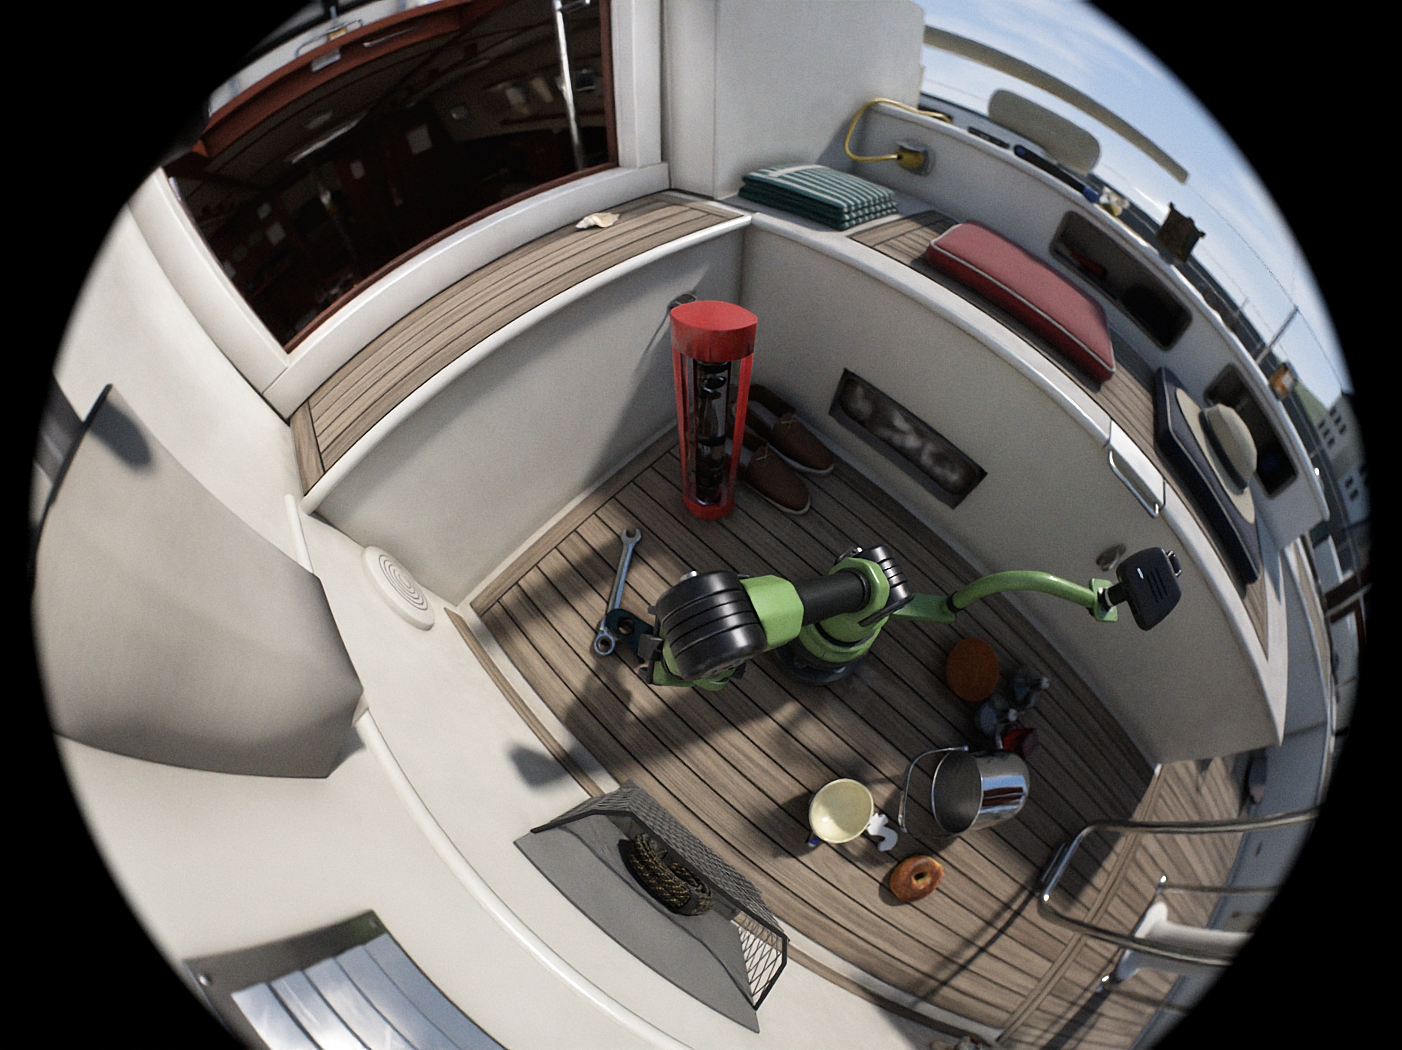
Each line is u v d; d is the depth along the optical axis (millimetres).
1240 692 258
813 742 636
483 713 465
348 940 73
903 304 527
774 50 353
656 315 640
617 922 268
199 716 67
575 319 524
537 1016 112
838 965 455
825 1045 199
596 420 723
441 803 240
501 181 2331
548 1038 99
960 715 641
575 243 535
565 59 409
